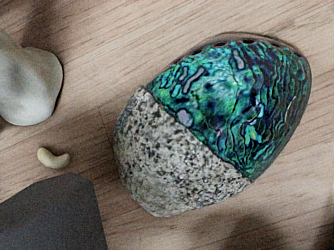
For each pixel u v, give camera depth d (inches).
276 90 10.01
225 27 11.24
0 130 13.26
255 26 11.03
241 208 11.32
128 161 10.86
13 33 12.99
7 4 13.00
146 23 11.82
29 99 11.64
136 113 10.53
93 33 12.27
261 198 11.16
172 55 11.66
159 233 11.97
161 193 10.79
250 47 10.18
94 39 12.27
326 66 10.60
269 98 9.97
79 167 12.57
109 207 12.36
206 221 11.59
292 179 10.93
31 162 13.00
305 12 10.68
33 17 12.78
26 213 6.97
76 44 12.43
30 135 12.97
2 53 9.89
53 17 12.60
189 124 10.03
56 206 7.35
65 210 7.58
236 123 9.94
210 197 10.93
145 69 11.89
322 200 10.75
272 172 11.06
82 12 12.34
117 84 12.13
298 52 10.56
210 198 10.99
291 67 10.21
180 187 10.63
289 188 10.96
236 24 11.16
